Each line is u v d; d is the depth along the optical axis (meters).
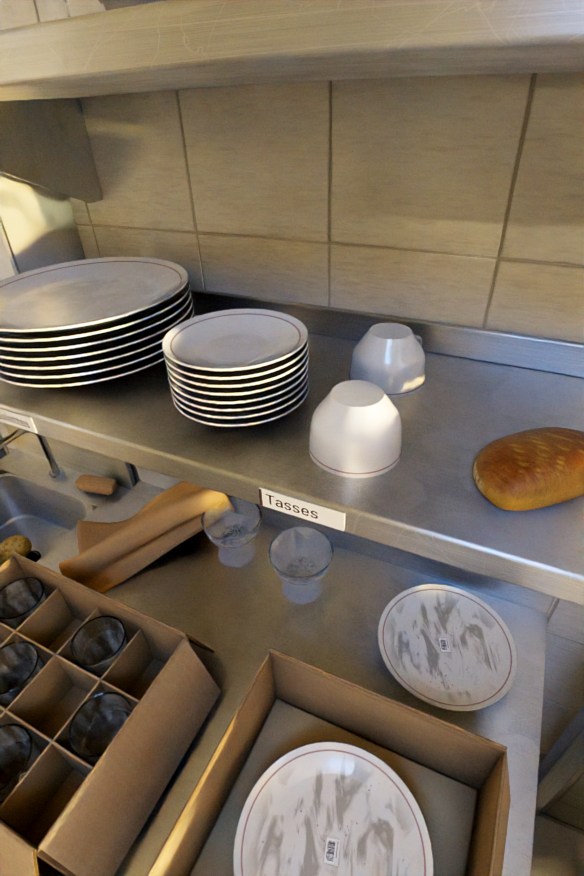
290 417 0.492
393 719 0.536
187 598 0.782
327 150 0.532
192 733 0.595
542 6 0.177
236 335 0.503
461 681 0.648
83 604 0.698
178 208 0.655
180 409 0.476
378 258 0.575
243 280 0.675
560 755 0.822
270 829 0.482
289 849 0.468
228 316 0.524
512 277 0.522
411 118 0.480
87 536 0.877
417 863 0.450
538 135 0.443
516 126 0.446
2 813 0.481
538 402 0.500
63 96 0.542
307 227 0.592
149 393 0.542
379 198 0.536
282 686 0.614
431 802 0.533
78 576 0.784
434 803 0.532
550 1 0.175
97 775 0.479
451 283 0.555
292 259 0.625
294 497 0.401
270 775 0.515
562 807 1.099
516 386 0.528
